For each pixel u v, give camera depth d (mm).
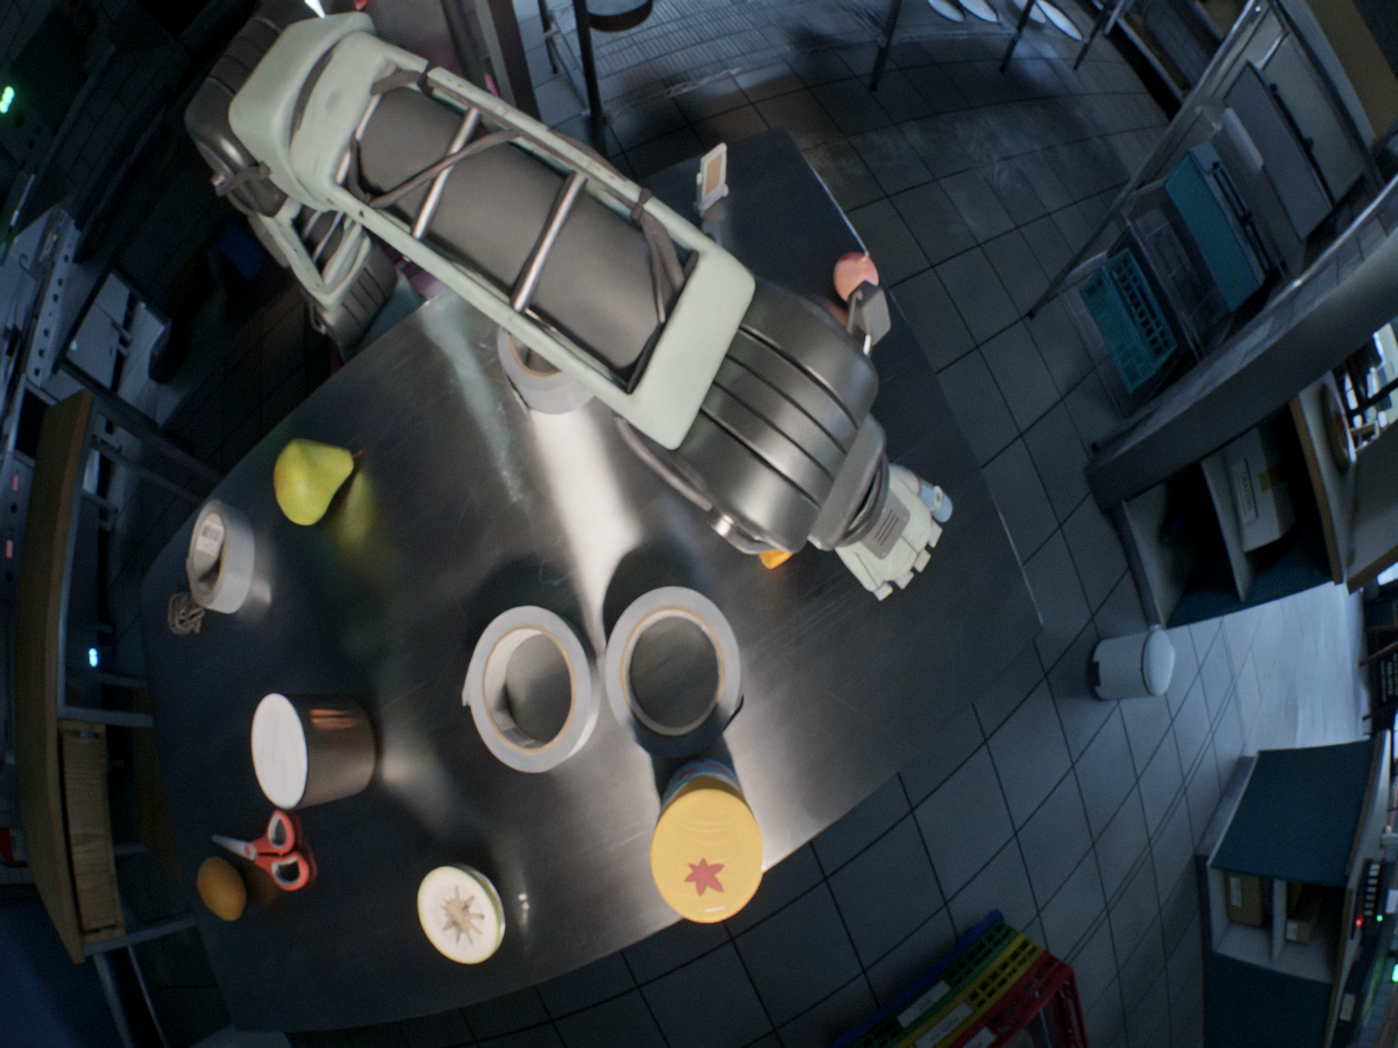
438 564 436
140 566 1290
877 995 1053
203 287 1282
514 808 386
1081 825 1138
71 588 894
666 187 538
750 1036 1033
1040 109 1917
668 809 285
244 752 377
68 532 374
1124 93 2142
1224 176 855
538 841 380
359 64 153
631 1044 1024
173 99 610
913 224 1639
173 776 354
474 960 316
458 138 171
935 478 458
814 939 1106
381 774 386
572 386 436
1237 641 1245
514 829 382
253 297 1302
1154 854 1075
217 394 1488
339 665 409
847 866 1155
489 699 373
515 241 184
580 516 448
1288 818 638
